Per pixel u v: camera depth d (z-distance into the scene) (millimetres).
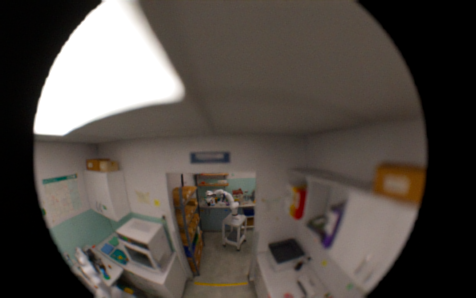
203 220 2892
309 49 125
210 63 194
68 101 93
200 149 1233
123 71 141
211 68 211
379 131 351
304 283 551
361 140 530
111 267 457
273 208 1288
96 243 636
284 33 106
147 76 188
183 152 1224
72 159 609
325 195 865
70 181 527
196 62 186
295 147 1288
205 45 142
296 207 992
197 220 2157
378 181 253
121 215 972
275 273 862
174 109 440
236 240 2275
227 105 440
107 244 777
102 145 1146
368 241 183
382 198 198
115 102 251
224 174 3273
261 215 1283
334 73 164
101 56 71
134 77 175
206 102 401
